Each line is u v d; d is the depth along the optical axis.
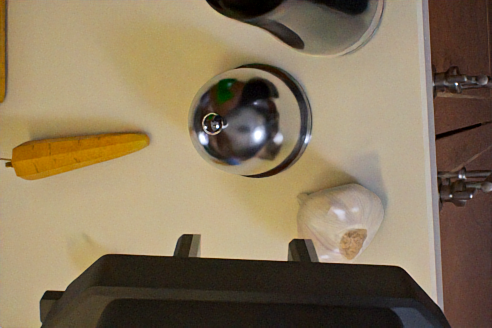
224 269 0.211
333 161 0.515
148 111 0.571
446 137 0.713
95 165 0.594
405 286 0.206
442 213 0.666
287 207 0.532
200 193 0.558
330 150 0.515
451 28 0.772
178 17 0.554
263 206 0.539
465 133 0.853
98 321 0.195
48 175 0.592
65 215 0.610
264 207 0.539
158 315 0.188
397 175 0.498
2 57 0.611
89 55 0.588
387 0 0.491
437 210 0.514
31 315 0.633
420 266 0.497
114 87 0.581
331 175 0.517
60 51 0.598
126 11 0.571
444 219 0.676
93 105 0.590
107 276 0.203
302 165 0.524
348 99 0.507
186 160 0.561
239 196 0.546
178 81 0.558
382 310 0.197
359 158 0.508
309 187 0.524
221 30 0.541
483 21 1.123
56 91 0.603
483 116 1.066
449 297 0.687
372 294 0.200
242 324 0.186
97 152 0.567
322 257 0.468
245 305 0.196
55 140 0.584
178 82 0.558
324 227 0.469
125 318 0.186
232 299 0.197
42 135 0.612
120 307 0.191
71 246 0.610
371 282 0.208
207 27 0.545
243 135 0.469
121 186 0.586
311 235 0.472
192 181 0.560
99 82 0.586
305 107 0.510
